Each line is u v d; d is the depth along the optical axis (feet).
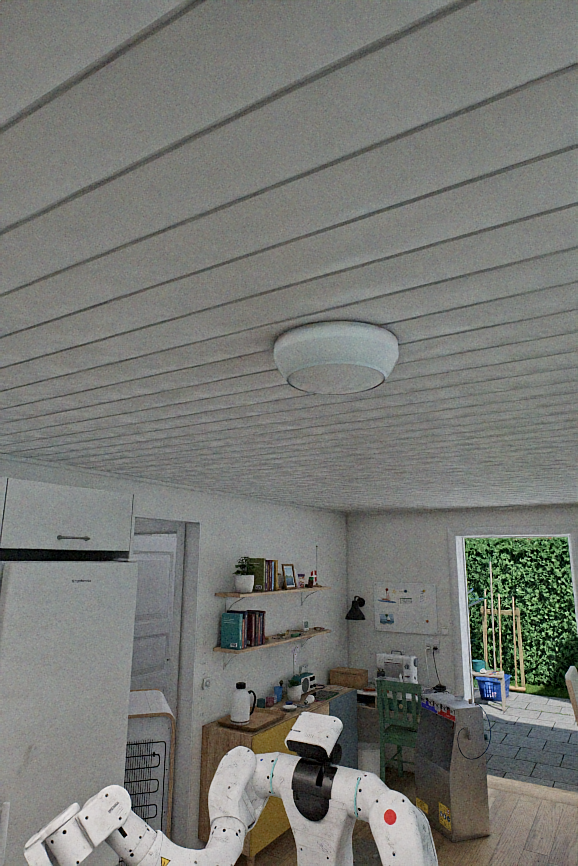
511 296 3.332
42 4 1.586
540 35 1.667
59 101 1.923
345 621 18.063
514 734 19.888
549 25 1.636
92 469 9.933
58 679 6.635
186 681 11.771
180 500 11.927
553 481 10.977
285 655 14.806
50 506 7.054
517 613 27.622
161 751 9.106
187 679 11.767
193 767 11.415
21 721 6.190
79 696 6.857
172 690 12.123
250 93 1.883
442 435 7.016
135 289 3.266
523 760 17.320
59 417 6.280
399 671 17.010
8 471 8.635
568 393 5.244
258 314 3.590
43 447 8.058
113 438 7.363
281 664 14.597
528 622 28.272
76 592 6.977
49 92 1.909
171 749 9.036
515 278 3.100
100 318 3.666
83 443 7.706
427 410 5.850
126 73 1.810
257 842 10.802
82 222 2.619
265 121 2.003
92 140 2.104
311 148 2.133
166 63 1.772
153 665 15.245
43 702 6.440
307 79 1.848
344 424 6.486
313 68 1.785
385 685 15.133
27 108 1.978
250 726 11.683
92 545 7.544
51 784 6.417
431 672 16.517
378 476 10.523
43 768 6.354
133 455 8.572
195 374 4.770
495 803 14.208
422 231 2.664
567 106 1.925
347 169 2.246
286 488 12.440
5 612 6.182
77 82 1.855
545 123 2.001
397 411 5.899
